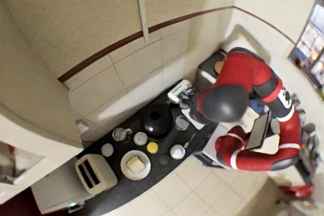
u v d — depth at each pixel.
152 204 1.029
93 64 0.411
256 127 0.474
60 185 0.374
